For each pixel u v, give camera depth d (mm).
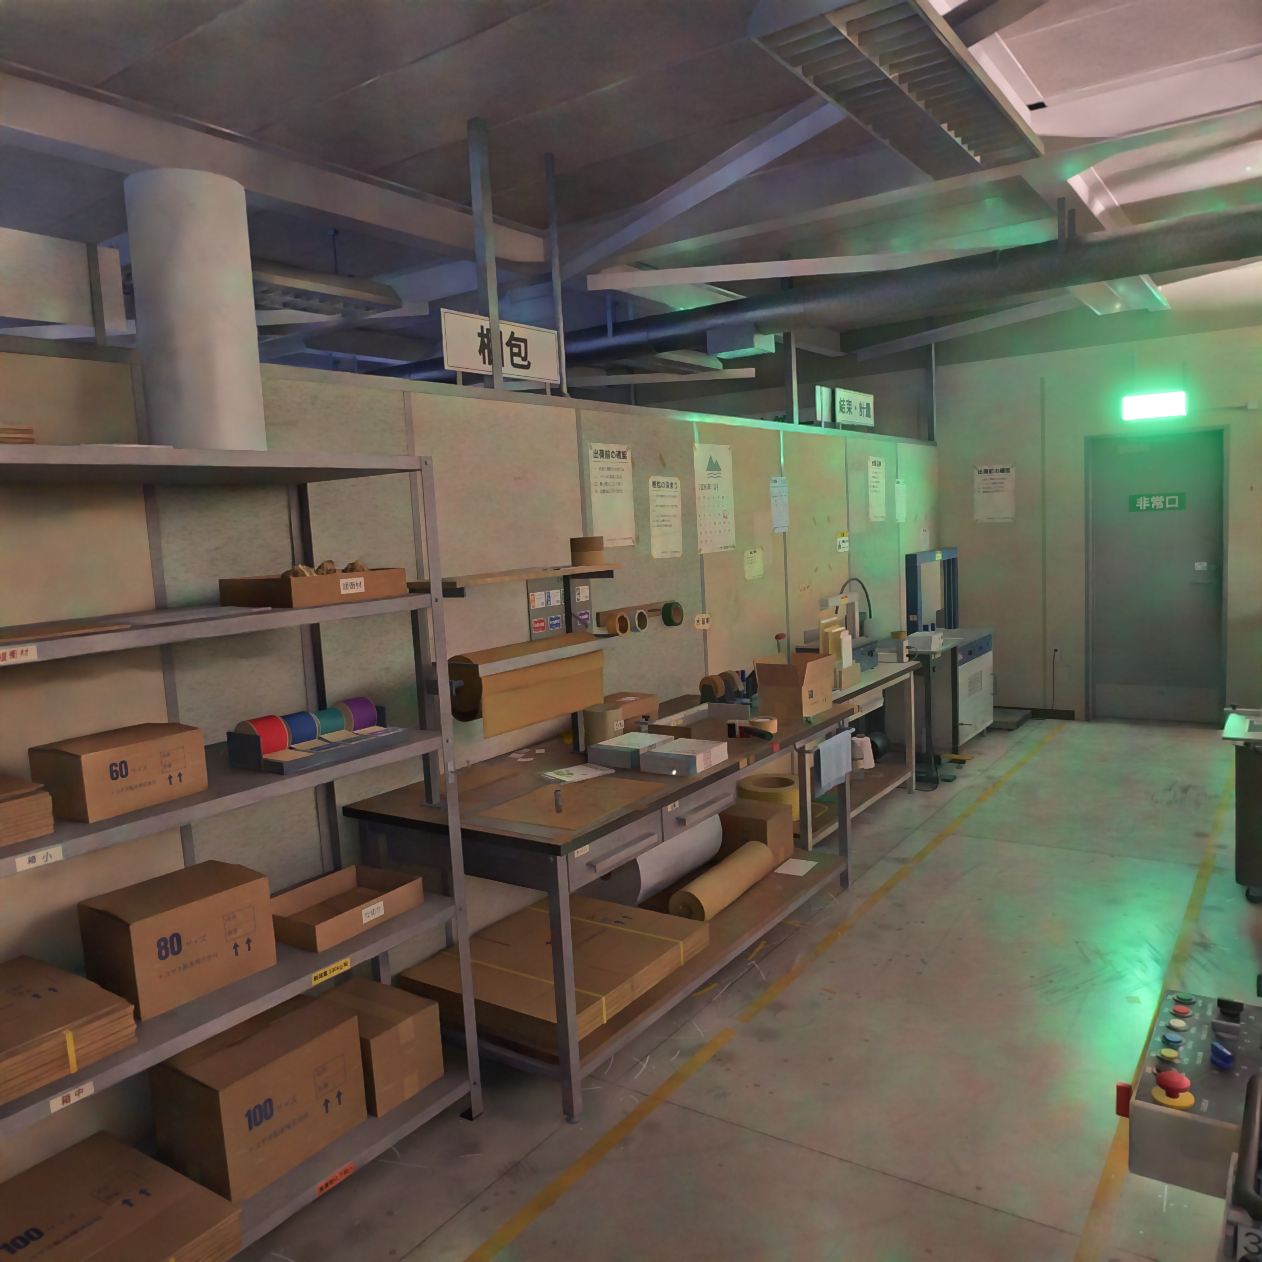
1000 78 3260
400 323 6742
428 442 3279
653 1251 2193
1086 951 3545
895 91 2605
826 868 4081
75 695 2357
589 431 3996
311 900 2682
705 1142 2576
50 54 2808
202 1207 2098
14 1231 2042
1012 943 3647
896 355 7692
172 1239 2002
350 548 3025
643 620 4243
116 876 2448
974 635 6576
